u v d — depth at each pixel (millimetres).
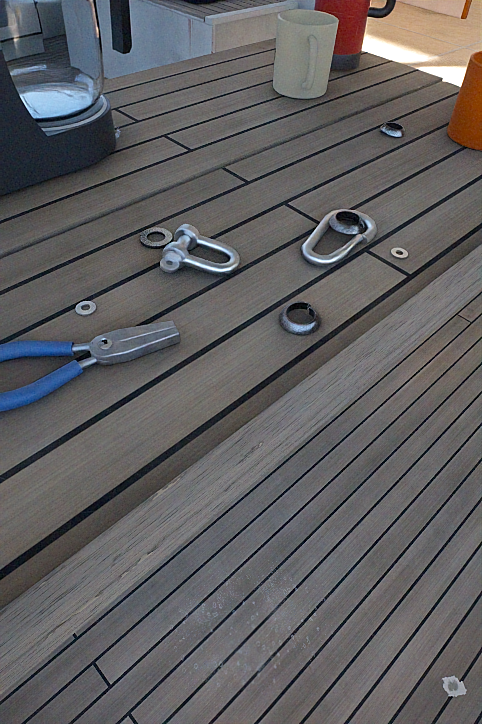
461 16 3984
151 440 326
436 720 846
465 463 1194
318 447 1206
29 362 364
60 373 344
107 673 872
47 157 511
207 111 671
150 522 267
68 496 297
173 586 977
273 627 935
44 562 271
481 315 1555
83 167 544
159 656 894
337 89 748
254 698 857
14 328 385
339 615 955
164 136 614
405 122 680
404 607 969
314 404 330
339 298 429
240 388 359
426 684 882
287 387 362
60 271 433
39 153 503
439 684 883
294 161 587
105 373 361
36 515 288
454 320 1533
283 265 455
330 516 1089
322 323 407
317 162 589
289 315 412
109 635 913
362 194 546
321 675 885
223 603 960
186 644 909
